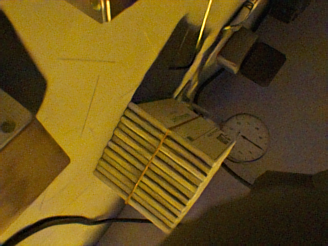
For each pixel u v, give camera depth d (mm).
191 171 226
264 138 321
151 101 266
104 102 205
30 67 131
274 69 366
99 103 200
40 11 118
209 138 258
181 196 233
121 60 191
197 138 243
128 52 193
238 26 342
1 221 125
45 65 137
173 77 293
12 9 107
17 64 124
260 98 473
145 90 253
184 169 230
